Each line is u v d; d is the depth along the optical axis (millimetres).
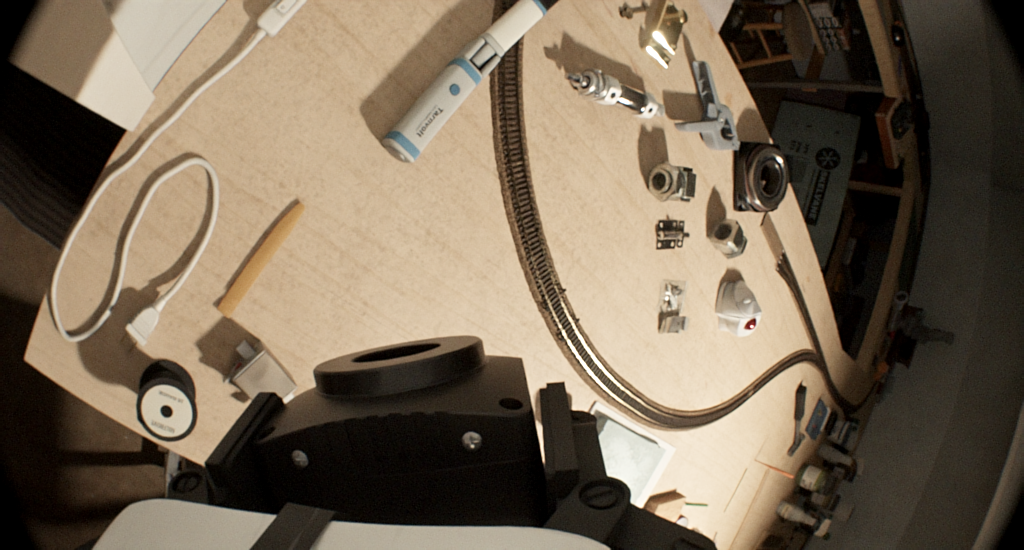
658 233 729
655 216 723
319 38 404
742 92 816
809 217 2572
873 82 1833
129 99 244
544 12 490
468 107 512
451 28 479
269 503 118
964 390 2039
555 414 119
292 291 443
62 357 305
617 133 645
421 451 113
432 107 458
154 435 337
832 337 1425
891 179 2797
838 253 2762
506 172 551
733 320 863
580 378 697
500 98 524
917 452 2101
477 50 479
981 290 2190
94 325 322
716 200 815
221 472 102
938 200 2678
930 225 2668
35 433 922
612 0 596
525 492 113
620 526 88
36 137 826
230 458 106
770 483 1370
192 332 389
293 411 125
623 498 94
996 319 2024
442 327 550
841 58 2637
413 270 516
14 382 868
